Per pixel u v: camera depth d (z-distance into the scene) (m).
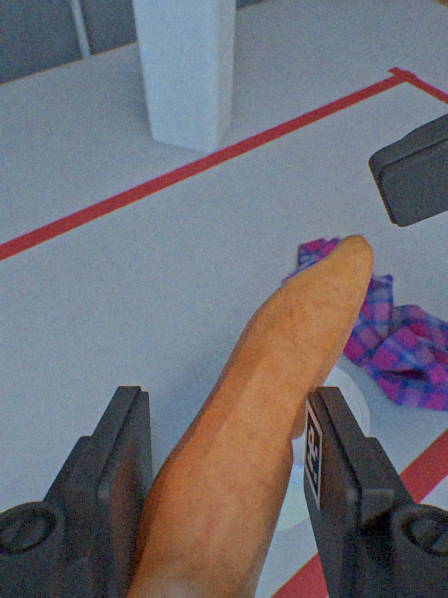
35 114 0.594
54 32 1.058
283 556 0.302
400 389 0.356
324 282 0.125
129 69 0.665
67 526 0.073
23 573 0.058
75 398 0.364
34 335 0.398
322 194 0.514
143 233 0.472
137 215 0.488
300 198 0.509
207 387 0.372
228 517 0.090
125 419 0.093
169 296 0.426
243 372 0.113
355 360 0.376
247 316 0.414
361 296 0.132
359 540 0.072
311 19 0.774
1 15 0.971
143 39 0.460
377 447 0.095
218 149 0.558
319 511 0.094
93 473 0.074
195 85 0.483
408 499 0.080
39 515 0.071
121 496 0.081
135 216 0.487
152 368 0.382
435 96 0.639
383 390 0.361
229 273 0.443
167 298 0.424
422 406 0.358
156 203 0.499
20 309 0.414
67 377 0.375
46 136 0.566
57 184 0.514
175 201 0.502
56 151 0.549
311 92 0.639
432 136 0.101
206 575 0.085
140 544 0.093
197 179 0.524
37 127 0.577
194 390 0.371
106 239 0.466
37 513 0.071
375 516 0.072
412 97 0.636
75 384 0.372
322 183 0.525
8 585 0.057
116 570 0.078
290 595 0.289
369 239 0.474
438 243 0.473
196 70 0.468
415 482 0.332
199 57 0.456
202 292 0.429
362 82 0.657
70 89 0.630
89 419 0.355
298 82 0.654
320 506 0.093
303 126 0.590
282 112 0.608
